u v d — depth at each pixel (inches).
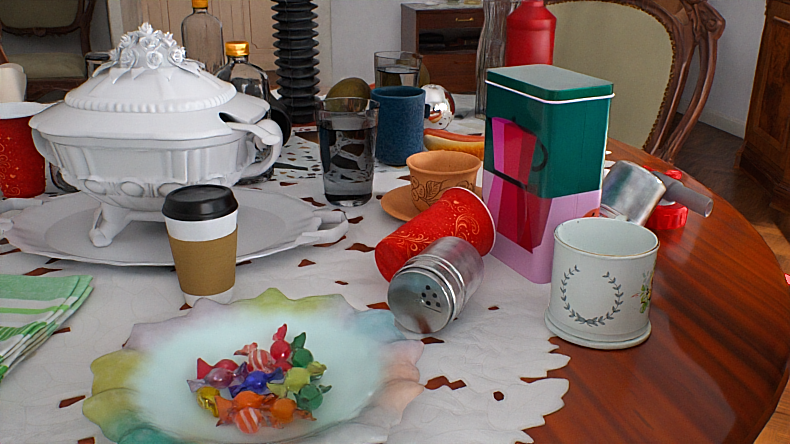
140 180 31.09
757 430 22.75
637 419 22.68
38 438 21.67
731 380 24.61
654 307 29.09
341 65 168.06
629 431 22.16
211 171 31.48
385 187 41.34
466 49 161.64
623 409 23.13
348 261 32.61
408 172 43.72
